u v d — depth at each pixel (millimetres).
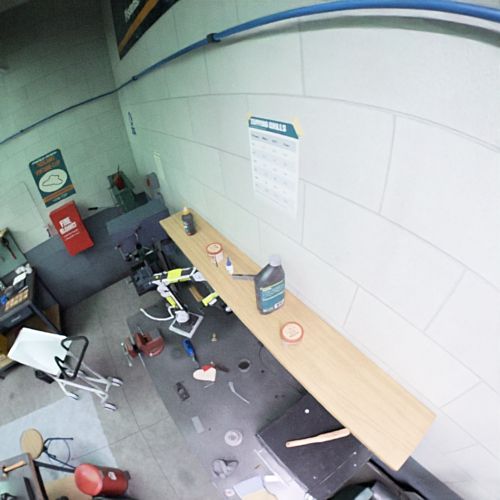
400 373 589
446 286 383
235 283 1019
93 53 1666
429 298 432
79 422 1745
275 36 428
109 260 3094
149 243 1742
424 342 478
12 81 1271
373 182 450
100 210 2695
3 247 1992
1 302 1908
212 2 486
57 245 2514
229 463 909
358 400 591
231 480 852
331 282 722
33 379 2065
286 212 751
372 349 671
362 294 624
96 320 2804
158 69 1017
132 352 1354
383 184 431
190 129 1045
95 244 2857
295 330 753
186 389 1277
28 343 1507
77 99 1863
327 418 862
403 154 361
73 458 1419
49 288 2662
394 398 565
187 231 1289
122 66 1540
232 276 1023
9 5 674
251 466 907
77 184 2356
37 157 1896
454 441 421
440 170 311
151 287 1867
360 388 619
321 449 757
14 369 2132
